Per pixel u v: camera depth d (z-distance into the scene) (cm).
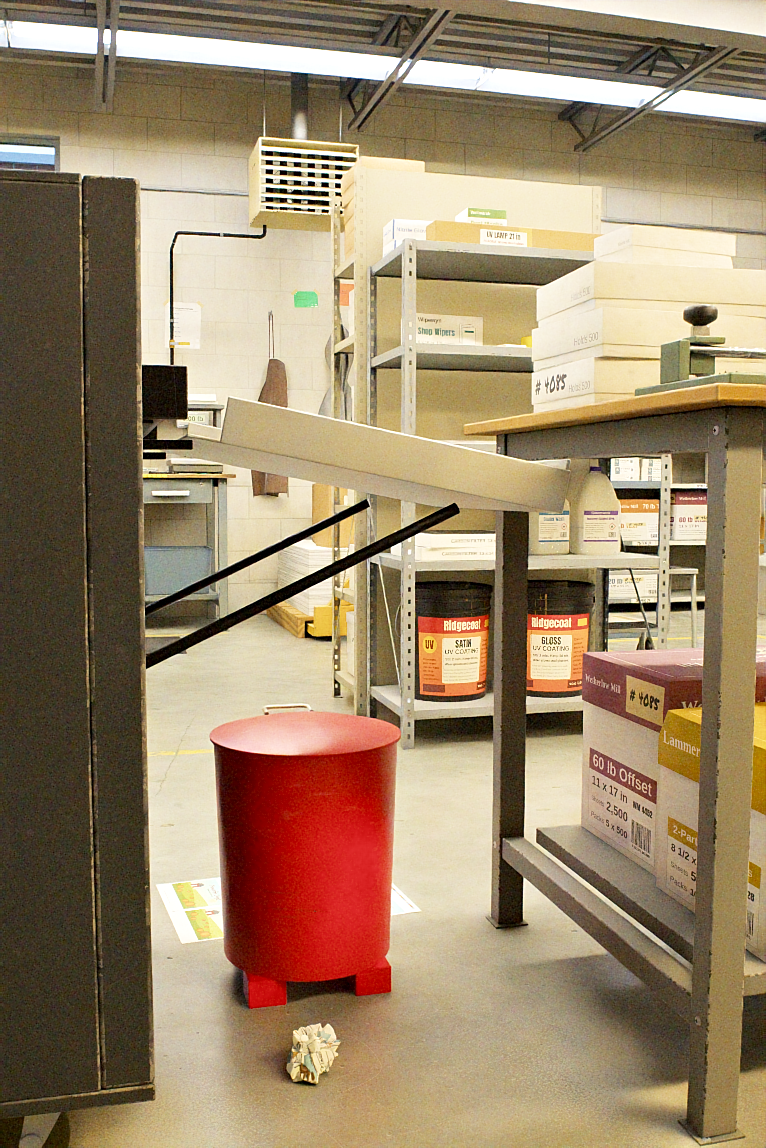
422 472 140.4
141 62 629.3
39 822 115.3
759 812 139.0
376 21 580.9
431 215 376.8
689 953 143.9
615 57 620.6
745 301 154.6
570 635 354.9
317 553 587.4
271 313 673.9
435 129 697.7
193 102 657.8
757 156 758.5
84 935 117.4
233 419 133.7
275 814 164.3
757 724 151.9
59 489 113.3
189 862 233.5
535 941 192.7
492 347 333.8
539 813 269.5
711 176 750.4
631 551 755.9
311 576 140.8
